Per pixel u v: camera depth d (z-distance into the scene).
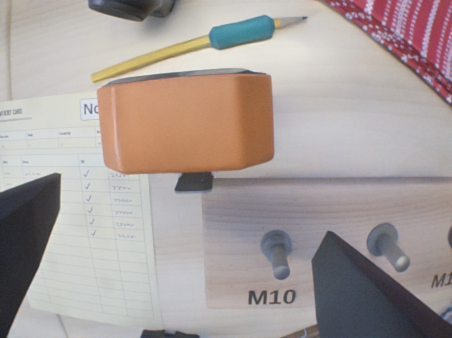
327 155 0.226
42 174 0.247
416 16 0.182
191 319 0.271
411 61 0.195
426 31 0.182
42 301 0.283
